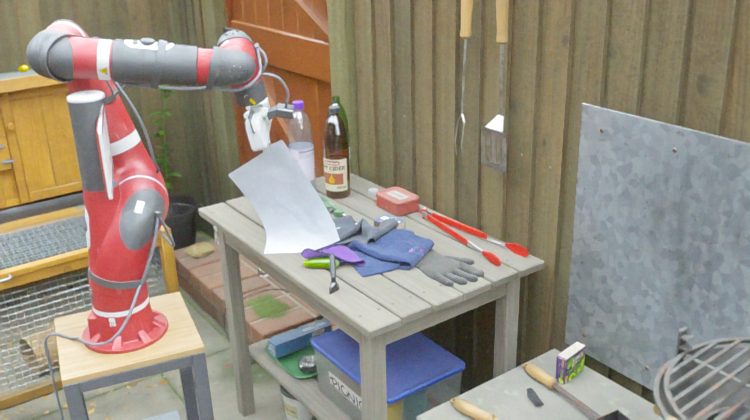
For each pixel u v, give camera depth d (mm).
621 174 1672
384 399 1805
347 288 1824
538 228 1970
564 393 1760
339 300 1771
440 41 2107
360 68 2460
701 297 1578
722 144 1456
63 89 2821
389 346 2181
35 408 2615
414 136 2312
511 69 1916
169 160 3826
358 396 2059
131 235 1763
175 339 1886
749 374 1359
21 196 2843
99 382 1774
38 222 2870
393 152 2409
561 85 1782
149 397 2663
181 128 3802
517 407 1752
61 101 2834
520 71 1886
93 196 1745
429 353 2142
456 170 2184
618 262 1739
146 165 1935
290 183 2019
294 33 2852
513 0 1854
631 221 1681
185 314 2000
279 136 3154
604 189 1722
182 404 2622
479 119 2043
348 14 2421
